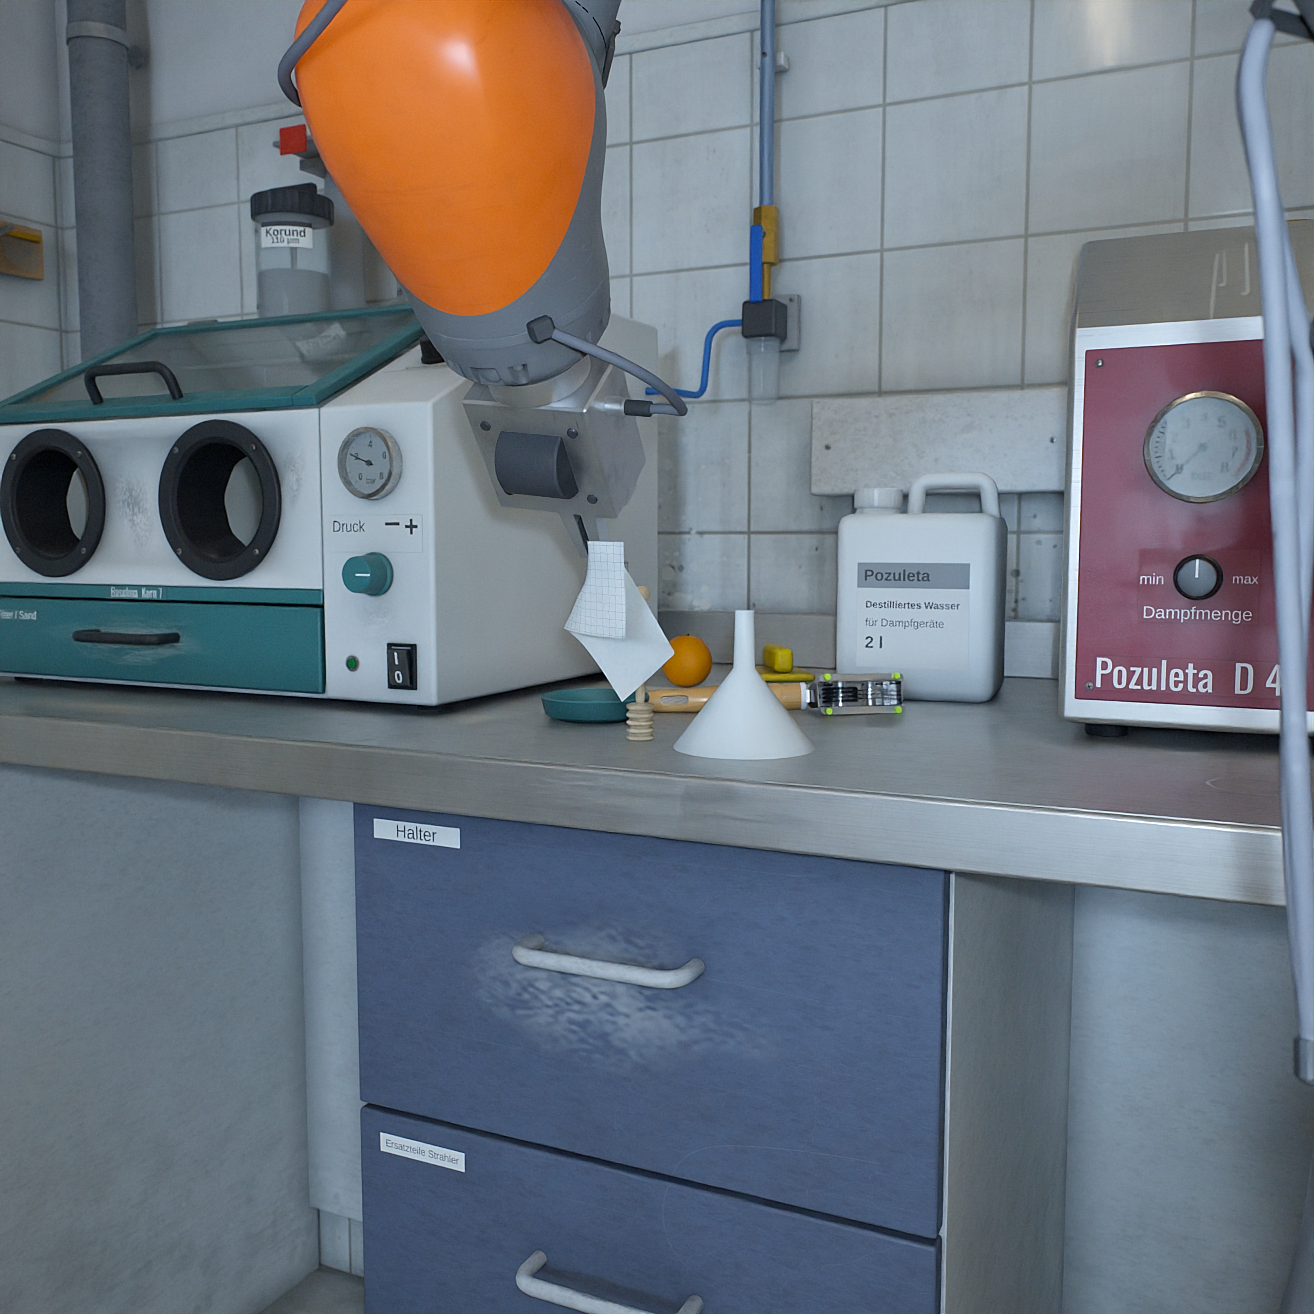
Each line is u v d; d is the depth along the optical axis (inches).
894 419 51.04
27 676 48.42
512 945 34.34
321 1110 69.17
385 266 63.76
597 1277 34.03
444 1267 36.29
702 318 56.55
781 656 46.49
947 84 51.11
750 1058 31.50
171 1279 61.17
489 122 20.60
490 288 23.28
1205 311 33.24
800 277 54.43
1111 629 34.64
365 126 20.78
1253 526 32.90
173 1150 60.96
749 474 56.20
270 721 39.08
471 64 20.03
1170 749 33.94
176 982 60.71
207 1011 62.61
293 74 65.64
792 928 30.72
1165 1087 49.83
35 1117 53.88
